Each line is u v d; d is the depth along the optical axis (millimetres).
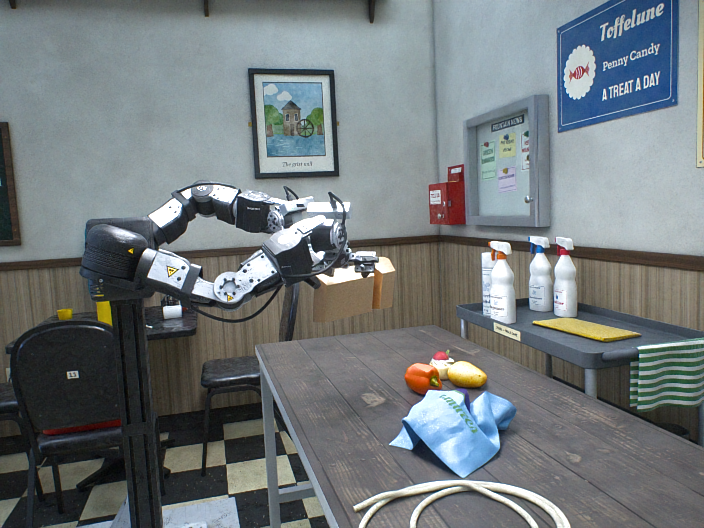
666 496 851
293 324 2665
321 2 3187
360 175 3332
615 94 1938
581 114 2117
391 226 3410
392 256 3425
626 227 1936
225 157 3120
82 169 2935
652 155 1801
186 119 3049
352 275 1324
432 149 3439
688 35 1638
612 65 1942
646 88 1802
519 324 1881
